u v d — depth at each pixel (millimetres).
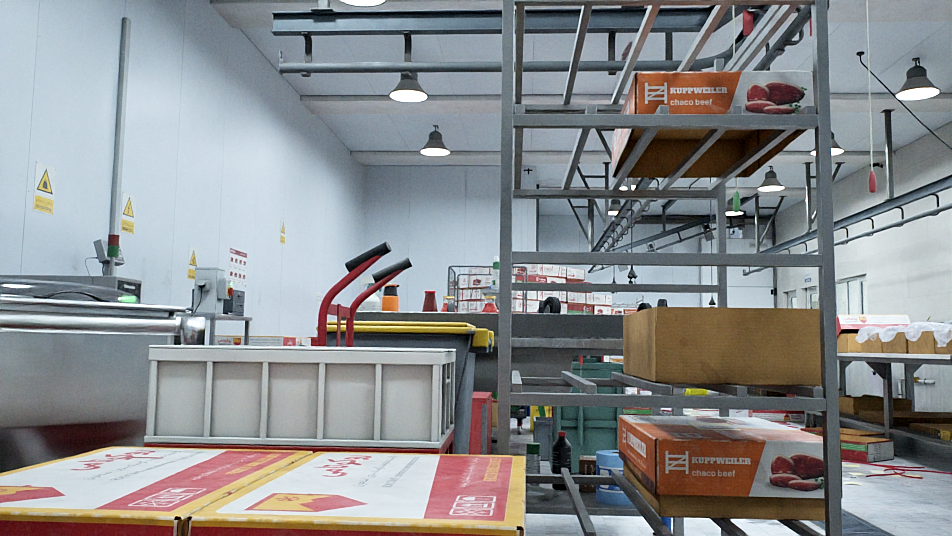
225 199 7920
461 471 1320
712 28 1915
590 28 4631
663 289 2468
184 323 2195
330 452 1529
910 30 8056
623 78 2281
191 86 7098
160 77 6500
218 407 1642
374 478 1238
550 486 3746
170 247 6710
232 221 8113
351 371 1637
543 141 12638
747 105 1814
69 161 5221
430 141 11676
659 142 2420
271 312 9379
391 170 14500
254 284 8786
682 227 18220
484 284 10254
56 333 1885
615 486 3336
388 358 1627
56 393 1879
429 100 10358
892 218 12989
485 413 5038
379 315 3357
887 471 5863
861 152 12936
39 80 4893
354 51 8865
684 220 19466
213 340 5616
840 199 15157
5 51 4574
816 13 1692
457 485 1187
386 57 9036
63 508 985
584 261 1661
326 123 11786
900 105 10250
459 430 2730
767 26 1938
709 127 1689
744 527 3949
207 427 1630
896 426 7010
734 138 2394
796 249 17613
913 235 12278
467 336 2751
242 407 1640
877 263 13531
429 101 10378
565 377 2286
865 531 3905
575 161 2127
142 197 6215
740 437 1803
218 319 6075
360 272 2166
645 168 2416
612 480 2411
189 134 7065
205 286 5590
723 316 1739
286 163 9908
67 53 5188
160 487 1136
